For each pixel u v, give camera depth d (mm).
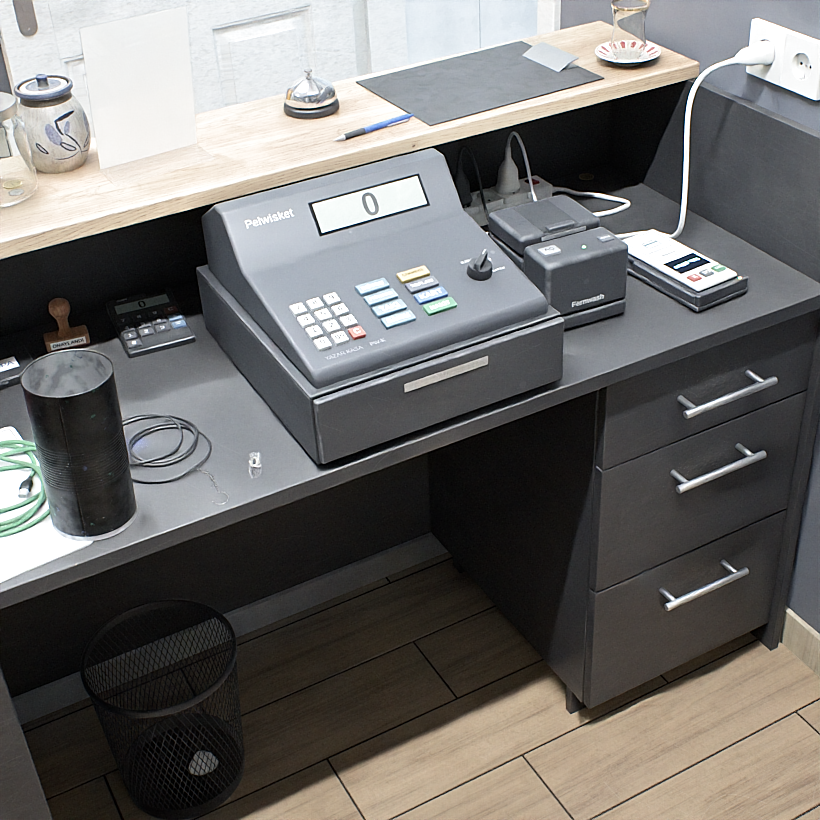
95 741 2147
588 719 2138
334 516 2324
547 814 1980
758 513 2036
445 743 2109
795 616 2209
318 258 1610
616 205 2084
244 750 2116
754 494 2003
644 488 1853
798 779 2014
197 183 1653
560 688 2199
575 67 1949
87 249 1814
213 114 1860
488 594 2309
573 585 1980
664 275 1827
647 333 1740
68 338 1764
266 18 2941
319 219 1629
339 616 2375
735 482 1961
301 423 1515
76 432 1334
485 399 1578
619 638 2016
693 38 1977
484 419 1593
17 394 1683
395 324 1519
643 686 2194
